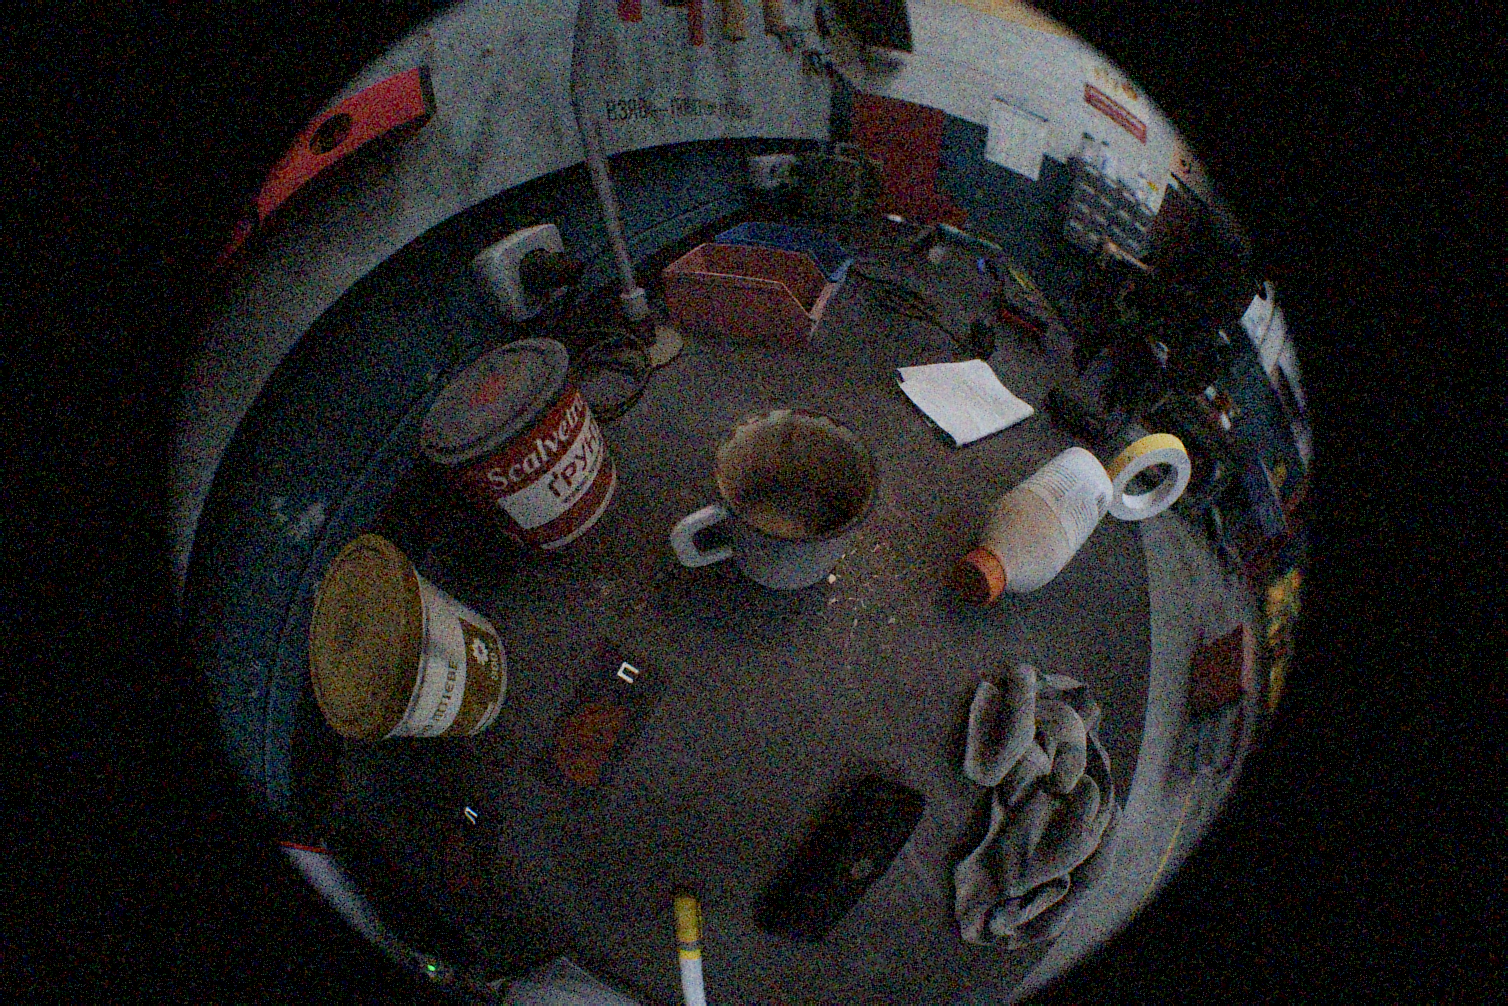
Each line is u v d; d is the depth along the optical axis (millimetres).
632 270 300
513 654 204
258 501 74
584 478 220
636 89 183
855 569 236
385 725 84
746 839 145
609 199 227
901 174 762
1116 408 1301
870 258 522
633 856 135
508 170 152
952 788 150
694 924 101
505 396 171
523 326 284
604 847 137
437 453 153
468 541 252
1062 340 441
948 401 311
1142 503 218
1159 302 72
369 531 181
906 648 205
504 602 225
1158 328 82
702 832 148
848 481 218
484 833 124
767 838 145
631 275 297
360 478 171
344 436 147
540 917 92
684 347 377
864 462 192
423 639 119
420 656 114
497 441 153
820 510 257
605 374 357
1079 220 753
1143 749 558
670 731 183
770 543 173
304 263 51
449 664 138
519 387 174
